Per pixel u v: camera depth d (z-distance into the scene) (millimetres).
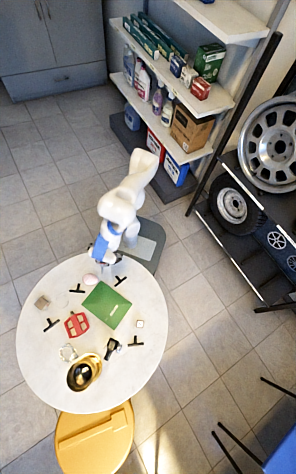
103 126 2291
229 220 1544
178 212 1919
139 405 1270
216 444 1235
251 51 1080
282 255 1503
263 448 1253
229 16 955
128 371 903
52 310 970
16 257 1565
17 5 1704
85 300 995
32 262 1563
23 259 1565
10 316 1392
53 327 941
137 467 1151
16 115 2203
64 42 2050
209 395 1336
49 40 1981
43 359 885
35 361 878
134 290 1055
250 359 1457
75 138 2163
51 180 1901
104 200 525
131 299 1035
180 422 1259
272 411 1340
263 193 1124
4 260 1545
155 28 1446
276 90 1050
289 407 1361
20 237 1635
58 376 866
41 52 2022
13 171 1894
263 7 957
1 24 1743
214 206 1611
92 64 2332
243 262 1530
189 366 1393
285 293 1488
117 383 880
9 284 1477
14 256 1566
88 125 2269
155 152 1935
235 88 1244
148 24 1486
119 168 2060
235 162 1233
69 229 1715
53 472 1104
